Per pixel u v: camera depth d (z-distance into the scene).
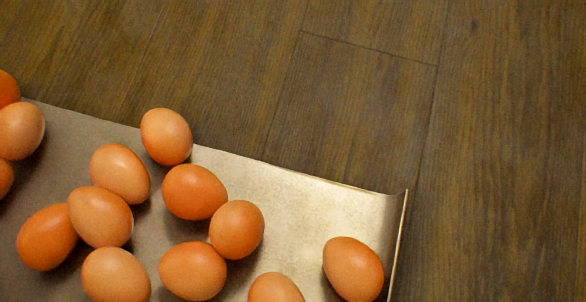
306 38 0.610
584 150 0.559
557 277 0.510
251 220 0.478
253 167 0.546
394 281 0.509
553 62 0.599
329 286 0.502
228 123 0.570
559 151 0.559
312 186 0.539
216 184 0.504
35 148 0.534
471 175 0.549
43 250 0.476
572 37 0.611
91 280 0.463
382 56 0.601
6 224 0.524
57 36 0.611
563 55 0.602
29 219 0.487
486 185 0.545
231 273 0.506
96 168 0.501
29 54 0.602
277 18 0.620
